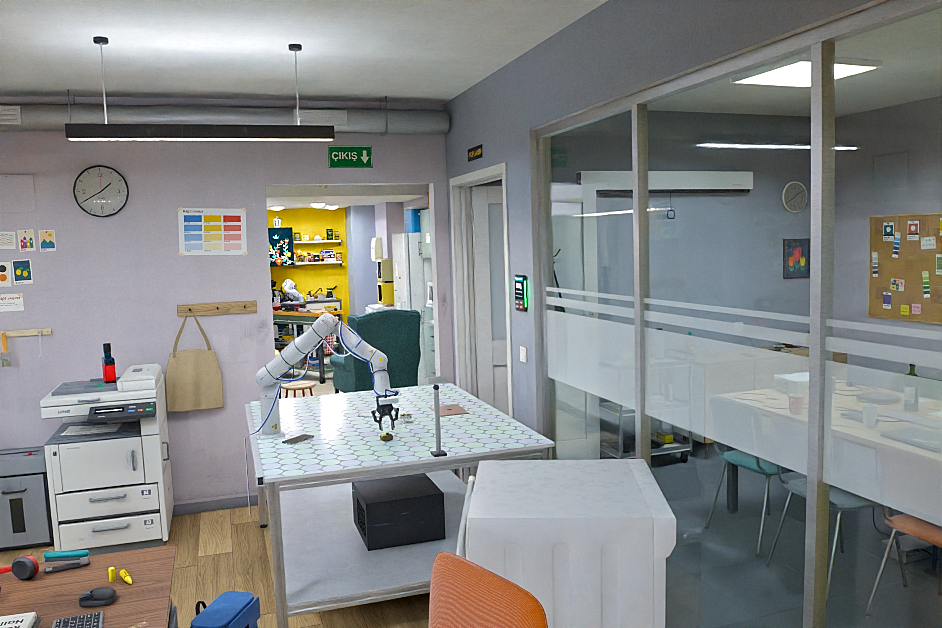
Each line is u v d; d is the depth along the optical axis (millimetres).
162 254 4710
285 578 3353
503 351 5281
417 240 8521
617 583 2292
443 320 5342
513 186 4107
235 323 4888
